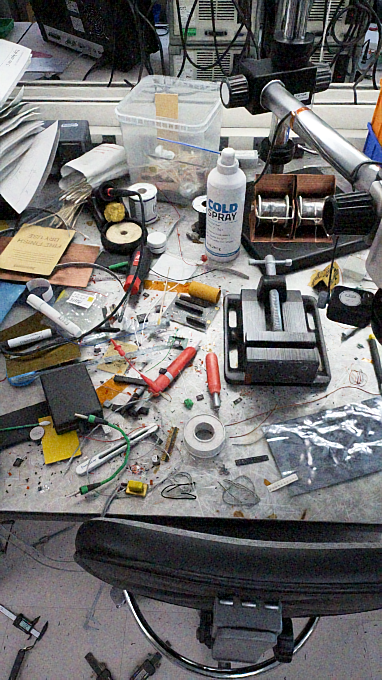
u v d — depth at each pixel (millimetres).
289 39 722
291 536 676
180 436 625
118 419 642
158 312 770
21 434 620
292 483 582
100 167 923
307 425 634
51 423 630
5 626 1182
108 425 610
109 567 437
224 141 1081
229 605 451
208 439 621
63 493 575
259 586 395
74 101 1102
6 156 865
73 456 602
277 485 578
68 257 849
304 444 616
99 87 1129
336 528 561
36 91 1131
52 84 1158
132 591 542
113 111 1074
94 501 569
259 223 850
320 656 1138
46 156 834
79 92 1129
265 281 727
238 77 746
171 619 1190
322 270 835
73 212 923
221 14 1122
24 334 741
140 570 404
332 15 1113
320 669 1121
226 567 404
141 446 615
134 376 688
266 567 404
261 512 559
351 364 700
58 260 830
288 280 819
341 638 1161
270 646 453
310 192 856
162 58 1004
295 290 765
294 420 639
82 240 893
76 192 933
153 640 980
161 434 627
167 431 629
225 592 430
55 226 922
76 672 1120
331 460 601
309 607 475
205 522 562
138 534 421
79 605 1211
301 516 556
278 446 614
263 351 640
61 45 1527
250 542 422
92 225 923
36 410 644
